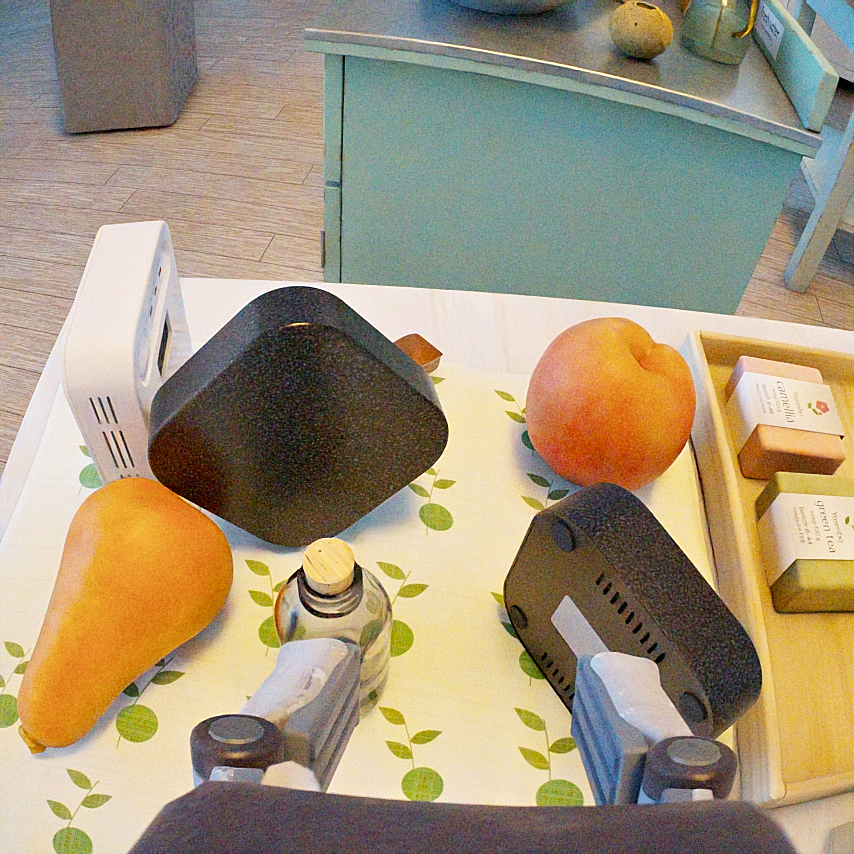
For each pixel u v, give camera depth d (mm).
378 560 323
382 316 424
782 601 307
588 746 102
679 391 312
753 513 348
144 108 1842
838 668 294
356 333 256
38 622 285
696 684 199
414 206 708
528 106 602
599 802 90
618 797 85
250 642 293
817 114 523
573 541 233
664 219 659
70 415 357
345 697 108
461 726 277
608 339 309
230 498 287
